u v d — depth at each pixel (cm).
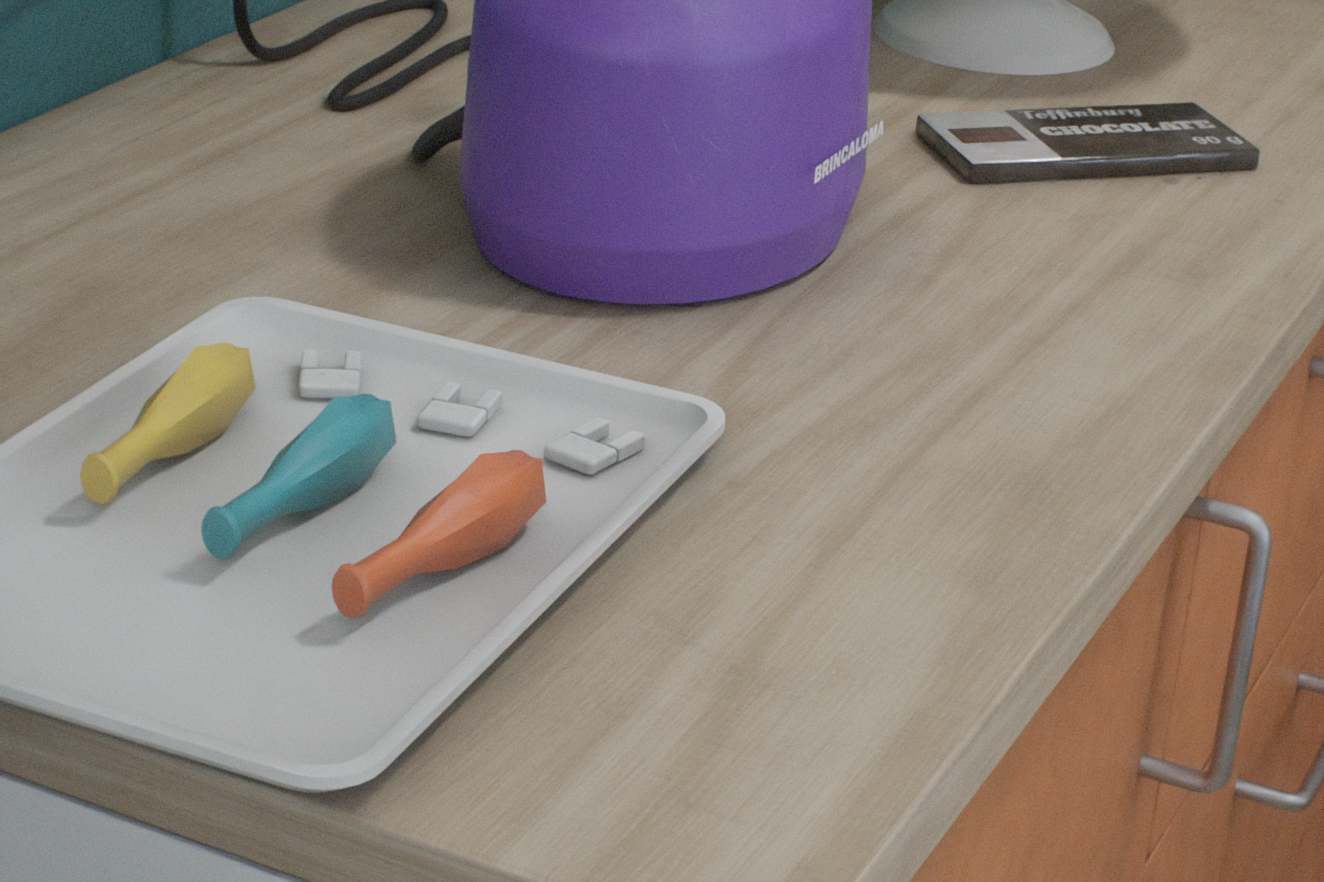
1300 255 121.9
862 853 77.7
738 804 79.6
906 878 80.9
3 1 124.3
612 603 89.8
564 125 107.9
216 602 87.6
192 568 89.5
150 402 95.2
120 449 91.9
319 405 101.1
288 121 129.3
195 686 82.9
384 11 144.8
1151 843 126.3
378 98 132.4
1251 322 114.5
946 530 95.9
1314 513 145.5
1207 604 124.3
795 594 91.1
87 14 130.3
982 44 143.2
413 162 125.4
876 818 79.3
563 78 107.3
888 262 118.0
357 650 85.5
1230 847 147.5
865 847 78.0
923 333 111.3
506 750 81.4
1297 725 158.7
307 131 128.2
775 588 91.4
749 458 100.0
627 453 98.4
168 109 129.9
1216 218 125.4
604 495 96.0
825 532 95.2
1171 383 108.4
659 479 94.7
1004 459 101.3
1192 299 116.4
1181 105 136.2
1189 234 123.3
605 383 101.7
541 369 102.5
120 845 82.4
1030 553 94.7
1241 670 115.3
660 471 95.3
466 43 140.0
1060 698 102.5
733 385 105.6
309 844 78.9
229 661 84.4
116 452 91.7
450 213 120.0
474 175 112.5
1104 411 105.6
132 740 80.1
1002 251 120.0
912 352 109.5
